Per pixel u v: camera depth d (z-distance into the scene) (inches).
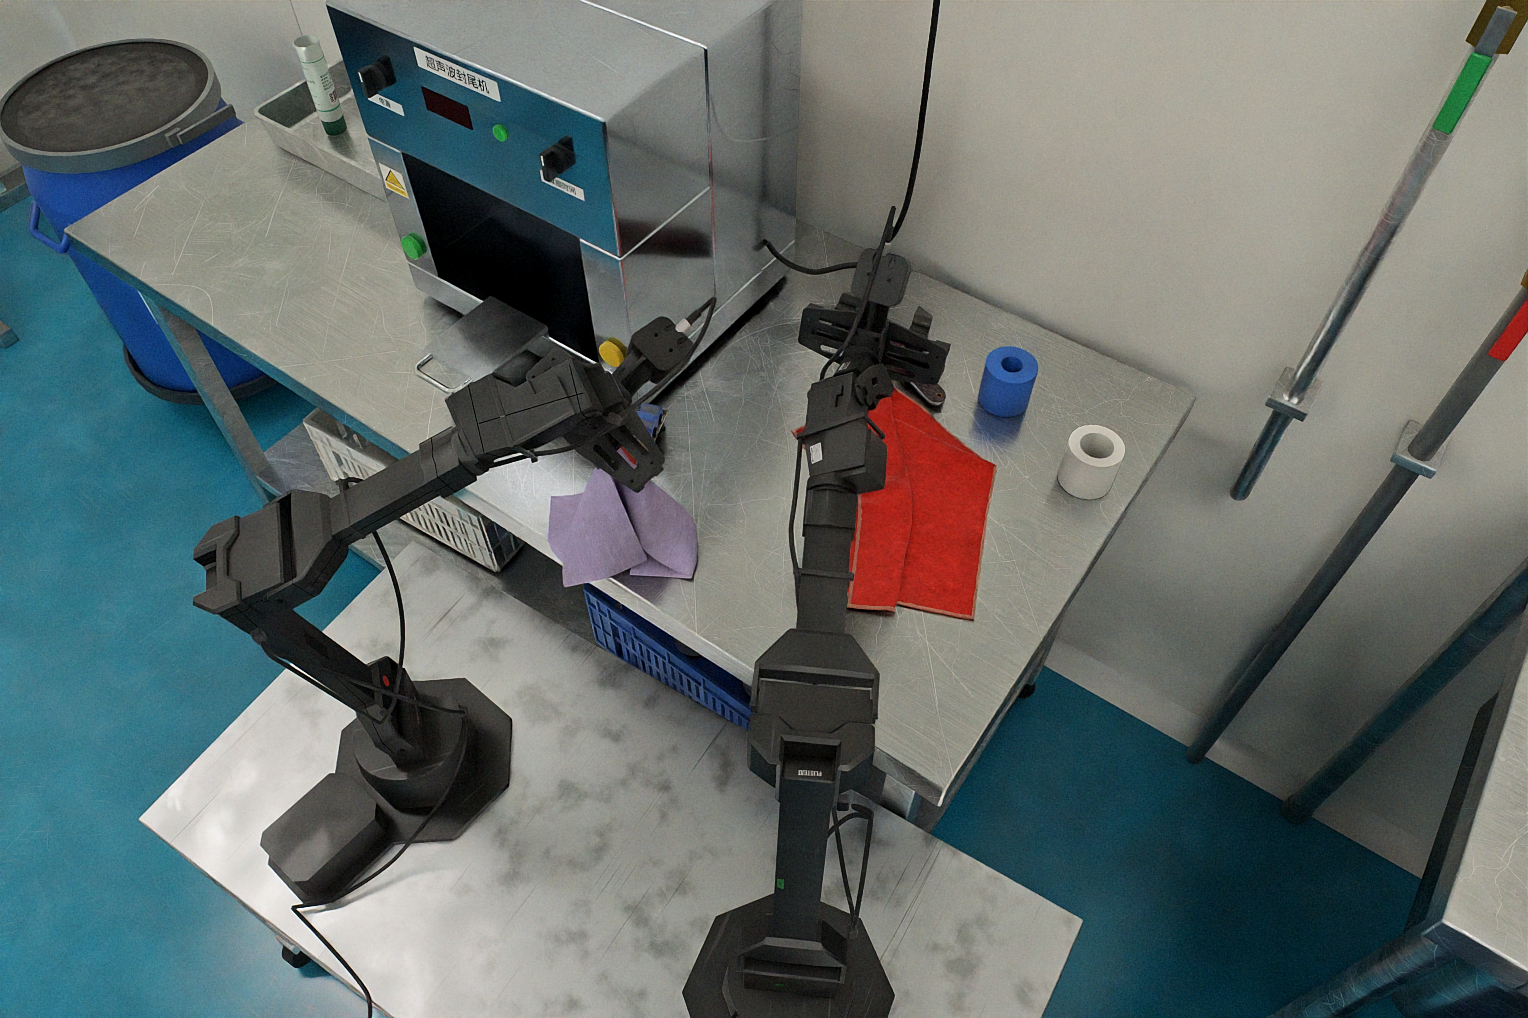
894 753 42.14
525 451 35.32
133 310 81.31
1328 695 64.70
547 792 49.29
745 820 48.47
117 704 76.07
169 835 48.00
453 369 51.47
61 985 64.43
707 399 53.68
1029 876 68.58
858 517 48.79
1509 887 34.86
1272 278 49.08
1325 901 67.44
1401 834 68.90
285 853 45.38
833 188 61.70
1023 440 51.99
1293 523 57.71
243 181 64.87
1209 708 72.37
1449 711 59.72
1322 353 47.36
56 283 103.80
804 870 35.16
